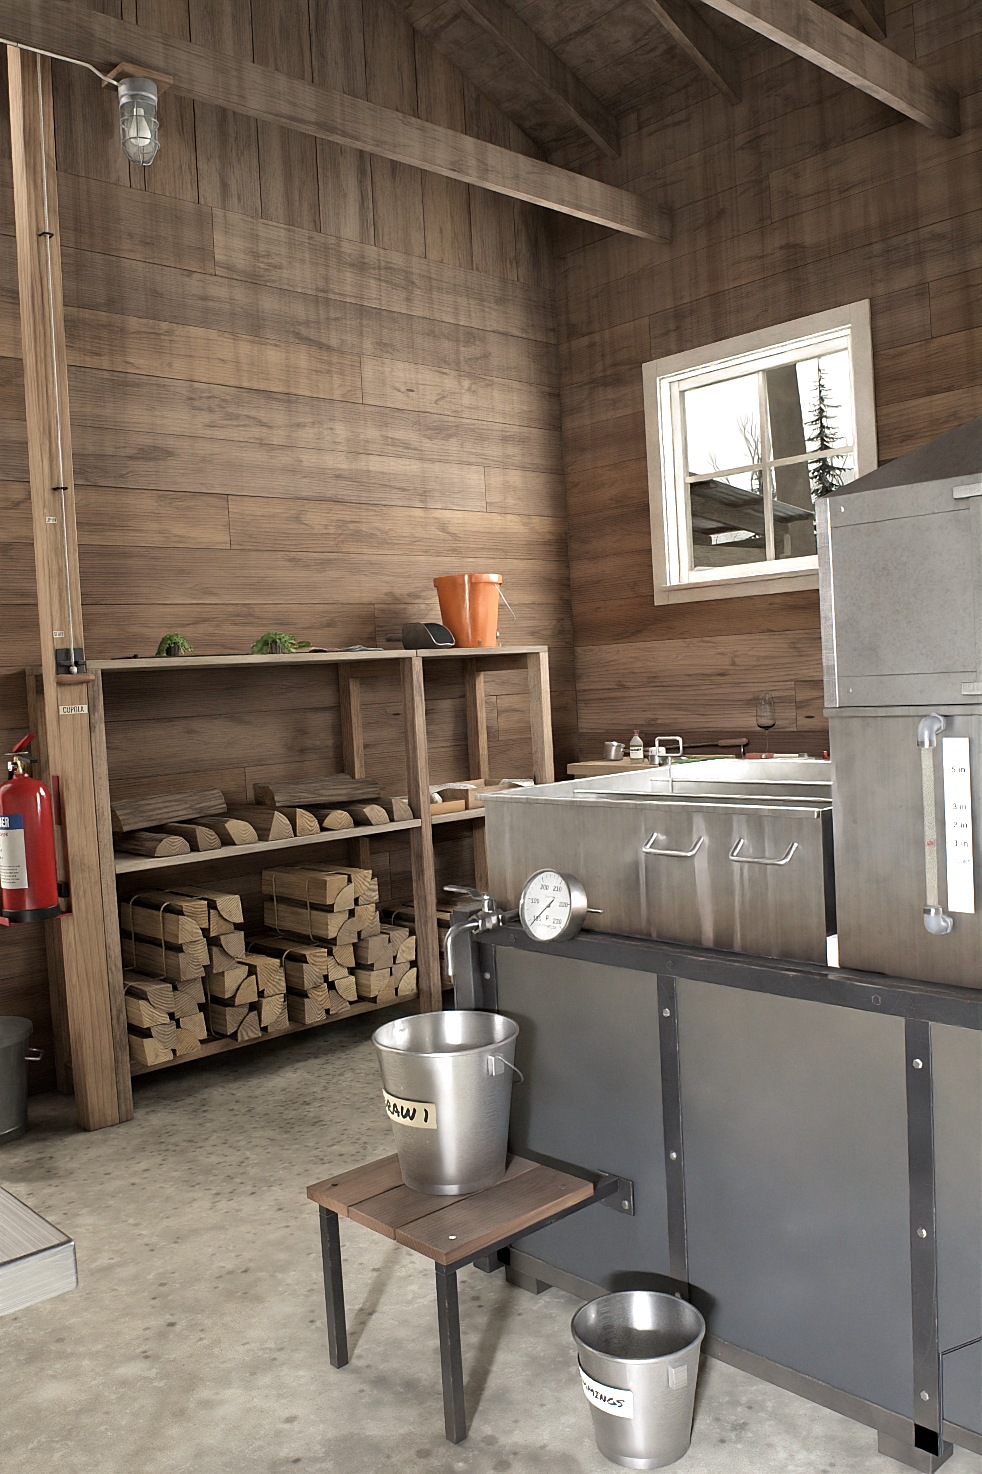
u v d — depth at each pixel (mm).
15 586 3700
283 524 4362
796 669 4549
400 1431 1938
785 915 1895
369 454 4624
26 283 3303
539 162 4312
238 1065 3937
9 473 3687
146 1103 3607
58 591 3333
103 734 3421
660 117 4819
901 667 1716
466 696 4925
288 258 4375
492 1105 2078
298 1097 3597
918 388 4111
